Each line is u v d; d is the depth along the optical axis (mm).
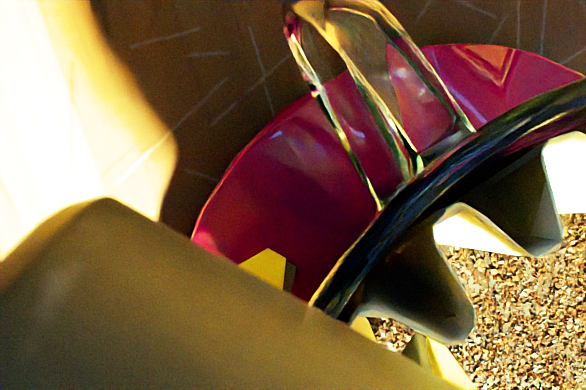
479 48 165
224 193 157
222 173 169
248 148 157
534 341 145
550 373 146
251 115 168
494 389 145
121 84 161
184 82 163
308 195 159
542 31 180
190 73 163
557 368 146
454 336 100
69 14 156
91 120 160
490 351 142
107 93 160
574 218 144
